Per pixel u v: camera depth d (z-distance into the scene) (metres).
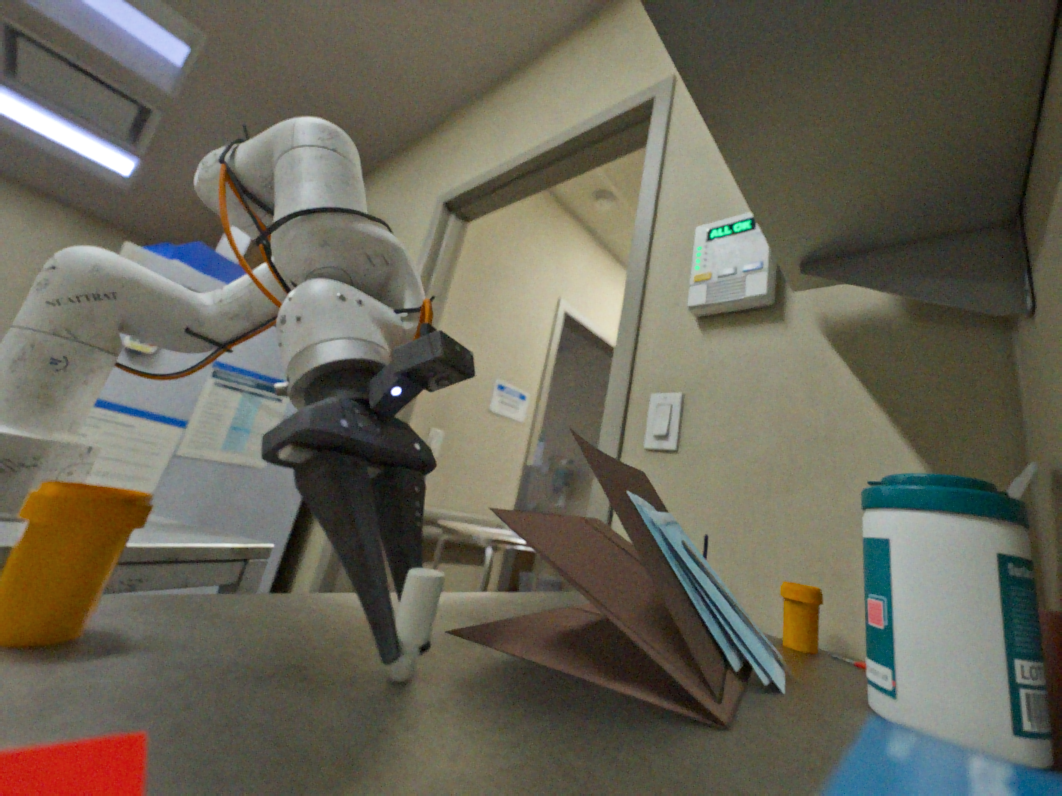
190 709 0.188
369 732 0.195
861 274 0.621
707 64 0.422
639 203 1.126
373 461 0.324
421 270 1.750
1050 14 0.343
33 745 0.151
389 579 1.704
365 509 0.280
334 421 0.287
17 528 0.380
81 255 0.467
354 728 0.196
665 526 0.450
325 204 0.399
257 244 0.389
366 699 0.225
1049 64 0.381
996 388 0.597
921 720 0.316
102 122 2.642
